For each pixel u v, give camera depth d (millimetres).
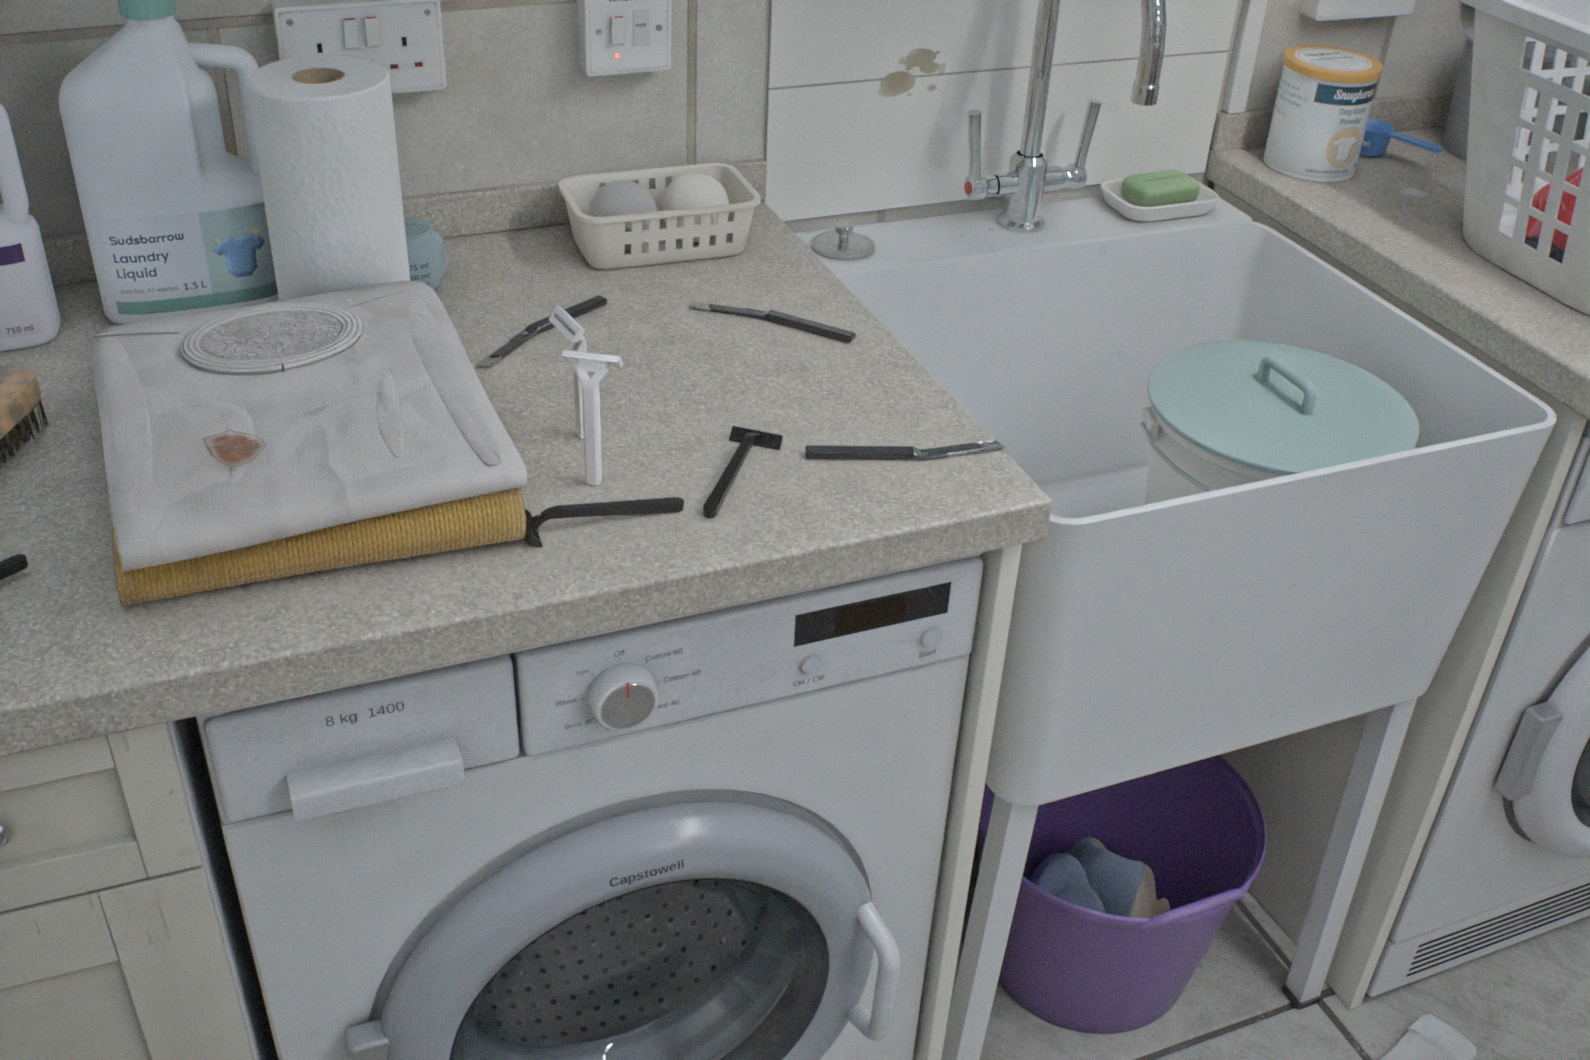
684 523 1105
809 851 1267
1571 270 1470
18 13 1262
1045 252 1654
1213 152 1816
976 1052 1630
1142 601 1289
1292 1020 1854
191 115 1238
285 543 1004
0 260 1231
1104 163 1771
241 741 1030
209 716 1019
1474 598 1554
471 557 1059
